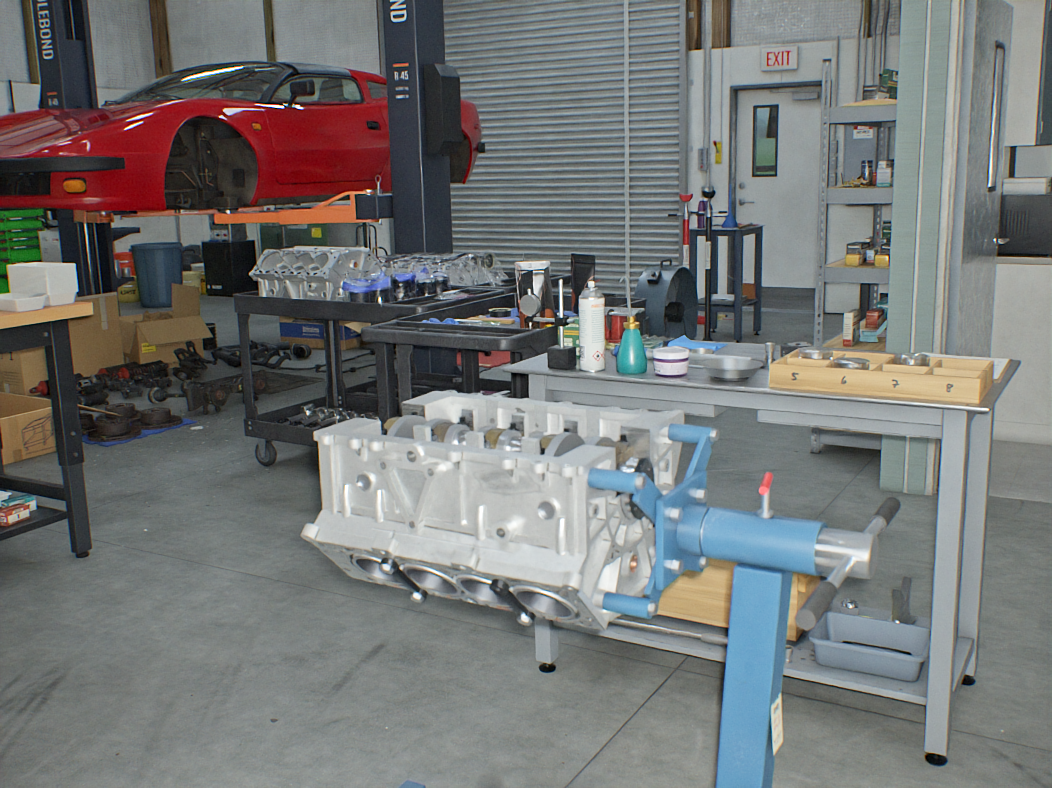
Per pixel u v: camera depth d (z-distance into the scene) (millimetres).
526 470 1519
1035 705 2807
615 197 10602
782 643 1549
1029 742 2632
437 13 6337
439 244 6551
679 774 2533
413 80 6242
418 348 6597
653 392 2724
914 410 2413
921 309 4409
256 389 6618
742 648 1541
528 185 11038
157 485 4980
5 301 3742
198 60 13160
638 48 10193
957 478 2388
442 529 1606
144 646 3291
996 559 3818
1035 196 5133
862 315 6299
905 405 2366
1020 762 2547
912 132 4295
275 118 6460
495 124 11098
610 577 1593
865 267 4975
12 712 2906
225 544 4171
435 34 6337
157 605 3600
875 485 4706
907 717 2763
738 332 8346
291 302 4867
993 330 5299
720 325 9318
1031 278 5170
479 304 4599
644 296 7173
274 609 3543
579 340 2786
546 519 1513
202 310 11204
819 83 9459
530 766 2583
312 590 3694
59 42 7663
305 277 4876
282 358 7801
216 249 12264
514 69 10865
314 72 6991
